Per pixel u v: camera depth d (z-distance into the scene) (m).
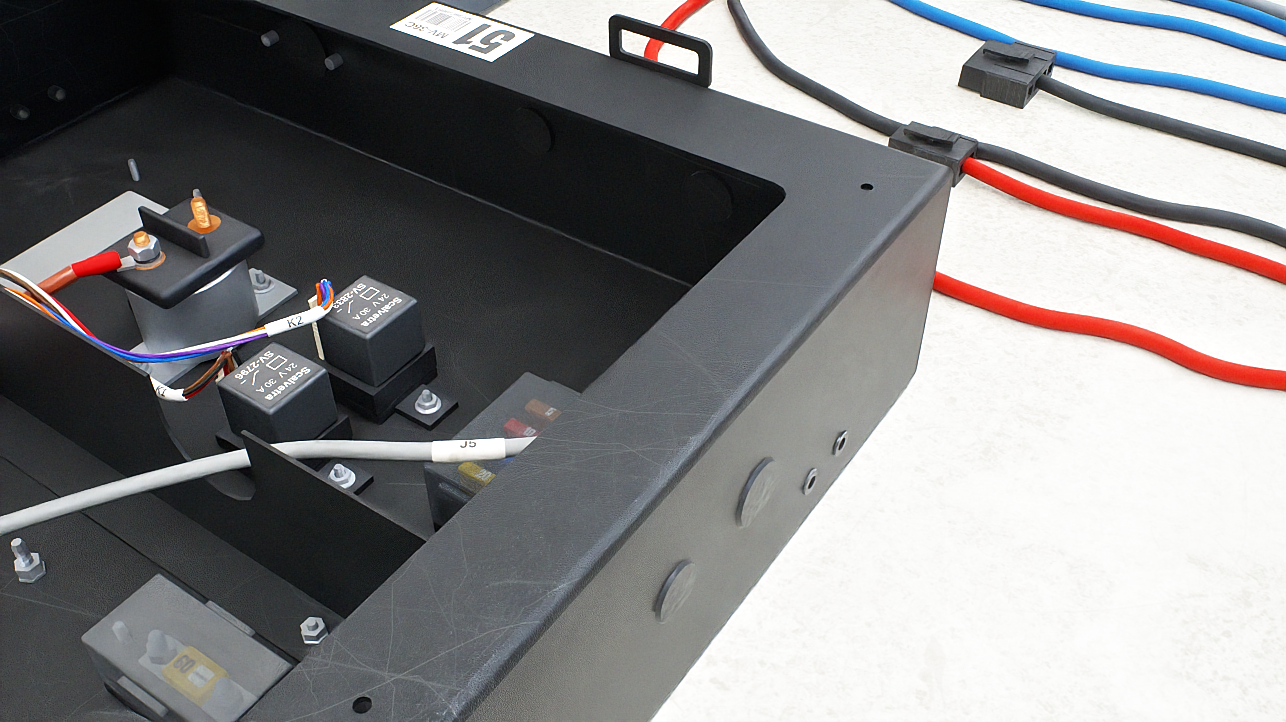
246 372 0.427
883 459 0.454
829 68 0.677
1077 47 0.695
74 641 0.392
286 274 0.537
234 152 0.613
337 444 0.388
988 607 0.403
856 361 0.409
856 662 0.388
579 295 0.525
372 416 0.465
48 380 0.436
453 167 0.576
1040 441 0.460
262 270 0.539
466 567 0.291
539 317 0.514
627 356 0.347
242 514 0.398
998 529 0.428
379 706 0.262
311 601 0.403
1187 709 0.373
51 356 0.420
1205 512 0.433
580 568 0.291
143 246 0.462
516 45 0.486
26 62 0.602
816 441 0.405
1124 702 0.376
